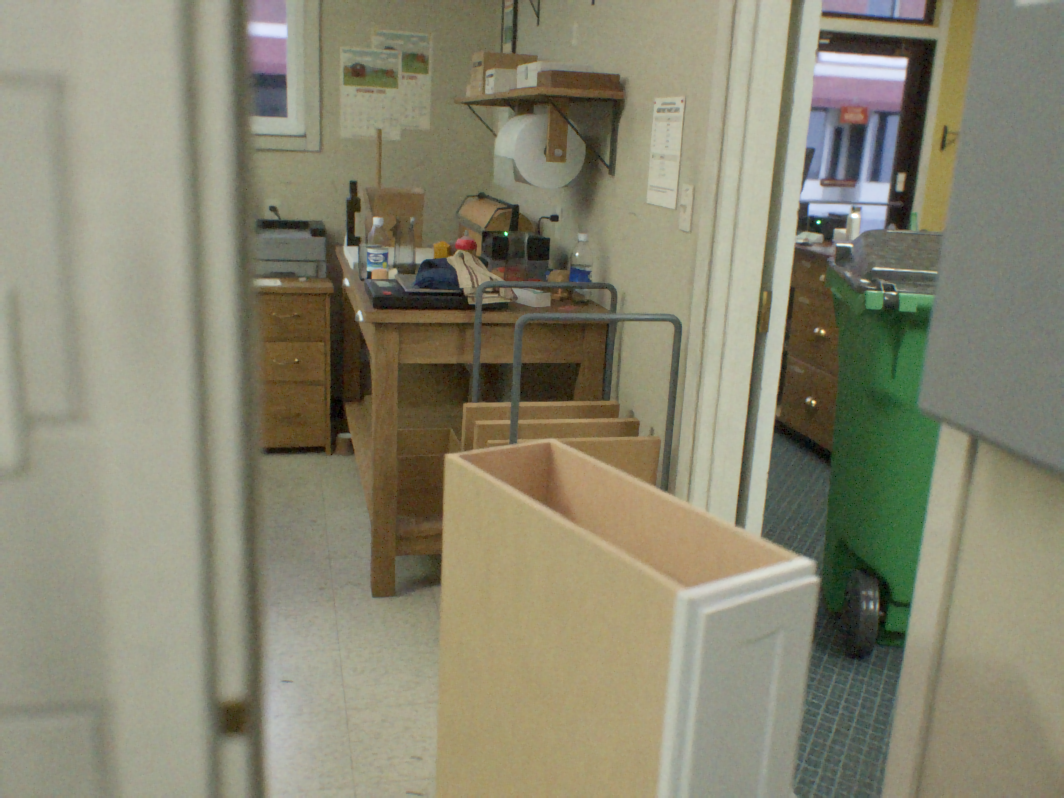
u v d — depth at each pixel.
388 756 2.318
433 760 2.312
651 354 2.756
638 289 2.851
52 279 0.604
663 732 1.276
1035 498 1.350
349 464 4.296
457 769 1.778
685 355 2.523
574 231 3.469
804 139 2.303
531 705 1.542
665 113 2.621
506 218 3.817
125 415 0.621
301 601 3.046
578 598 1.405
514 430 2.437
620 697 1.346
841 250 3.097
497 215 3.806
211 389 0.643
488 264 3.477
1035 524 1.350
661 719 1.277
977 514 1.464
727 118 2.266
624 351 2.975
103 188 0.585
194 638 0.669
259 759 0.773
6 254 0.595
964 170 1.306
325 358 4.322
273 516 3.690
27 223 0.593
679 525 1.524
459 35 4.650
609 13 3.068
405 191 4.325
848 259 3.005
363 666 2.698
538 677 1.516
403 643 2.829
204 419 0.647
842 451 2.995
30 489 0.633
